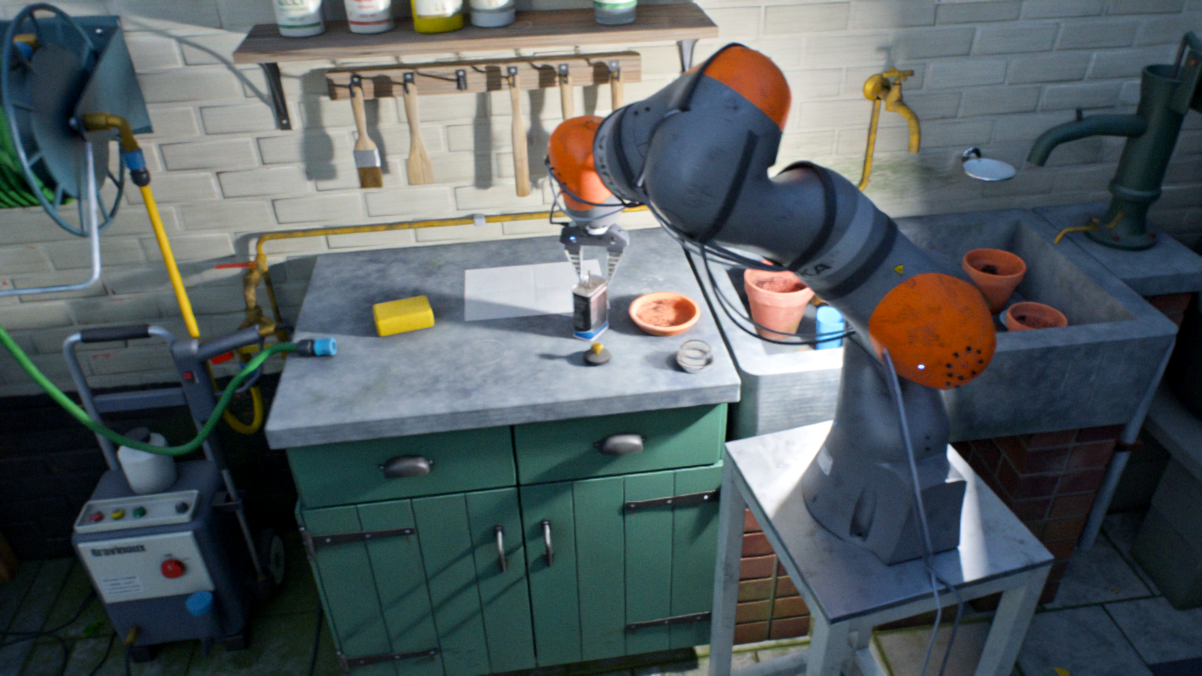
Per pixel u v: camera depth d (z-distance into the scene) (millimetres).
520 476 1658
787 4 1863
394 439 1567
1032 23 1964
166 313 2049
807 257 1057
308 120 1850
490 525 1716
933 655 2098
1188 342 2133
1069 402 1791
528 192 1919
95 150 1599
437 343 1694
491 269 1934
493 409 1531
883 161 2099
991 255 2116
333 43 1602
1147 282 1923
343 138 1881
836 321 1958
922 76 1994
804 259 1060
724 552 1644
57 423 2168
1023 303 1937
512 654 1940
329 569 1719
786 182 1043
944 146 2100
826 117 2014
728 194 966
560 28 1666
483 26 1673
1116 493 2439
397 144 1906
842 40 1921
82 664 2113
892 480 1272
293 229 1979
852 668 1991
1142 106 1891
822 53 1931
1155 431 2172
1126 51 2032
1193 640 2122
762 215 1000
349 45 1589
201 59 1754
